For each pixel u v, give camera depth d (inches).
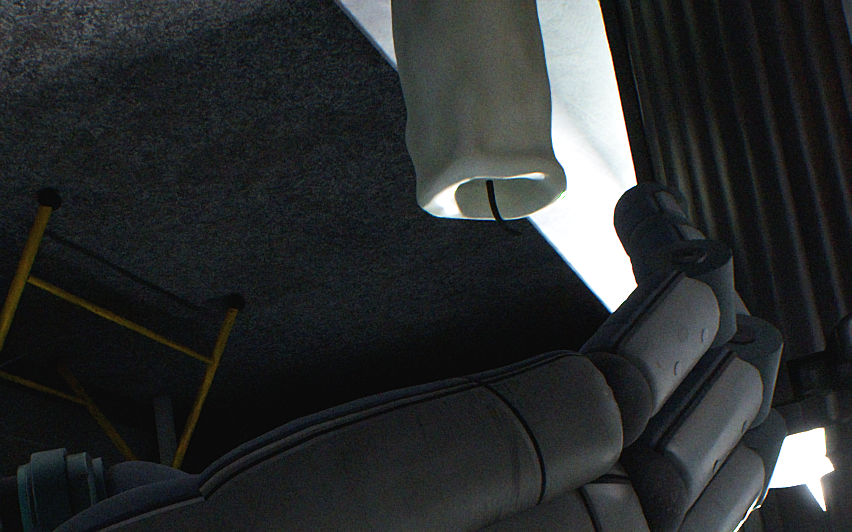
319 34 87.66
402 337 149.62
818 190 16.13
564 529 8.01
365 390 167.55
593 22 21.64
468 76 16.09
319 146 102.80
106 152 99.03
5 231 109.51
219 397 161.84
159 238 115.03
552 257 132.28
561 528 8.00
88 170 101.35
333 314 139.32
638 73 17.93
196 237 115.89
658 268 8.84
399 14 16.81
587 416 7.76
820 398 15.81
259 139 100.37
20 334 132.38
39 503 18.79
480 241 125.71
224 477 7.51
